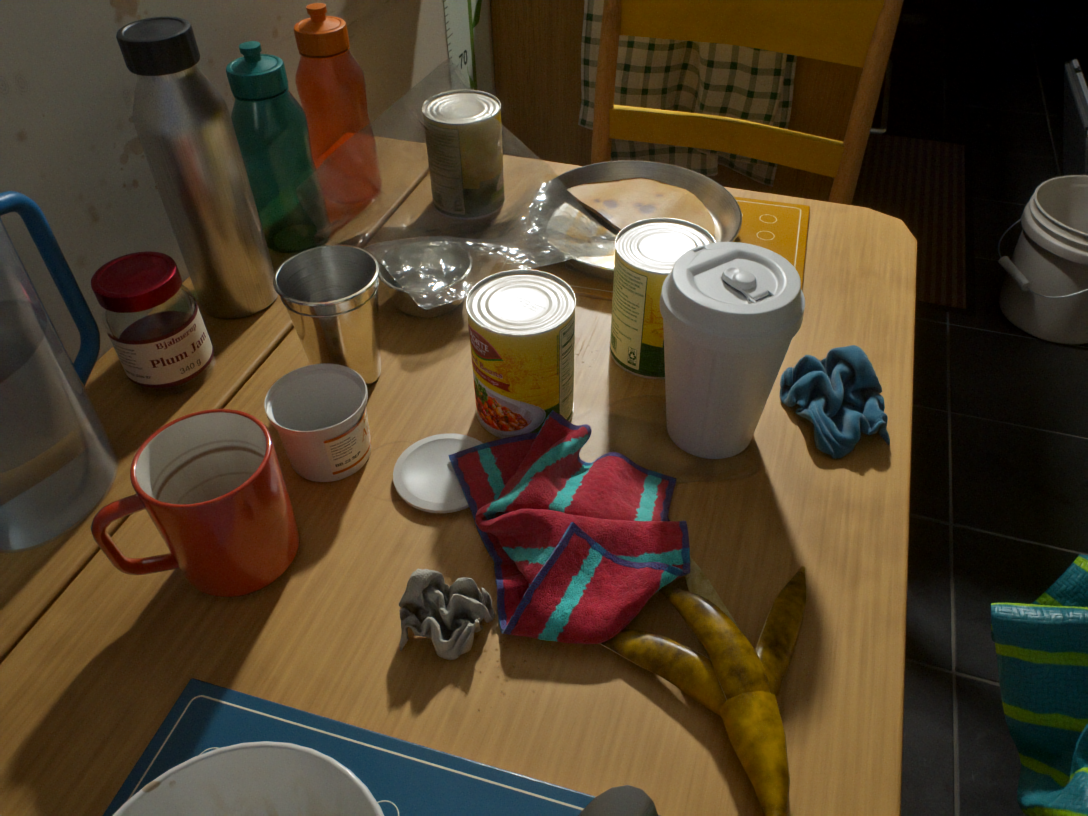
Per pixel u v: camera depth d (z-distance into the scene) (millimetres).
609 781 447
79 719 477
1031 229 1768
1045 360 1820
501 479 592
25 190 612
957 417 1700
